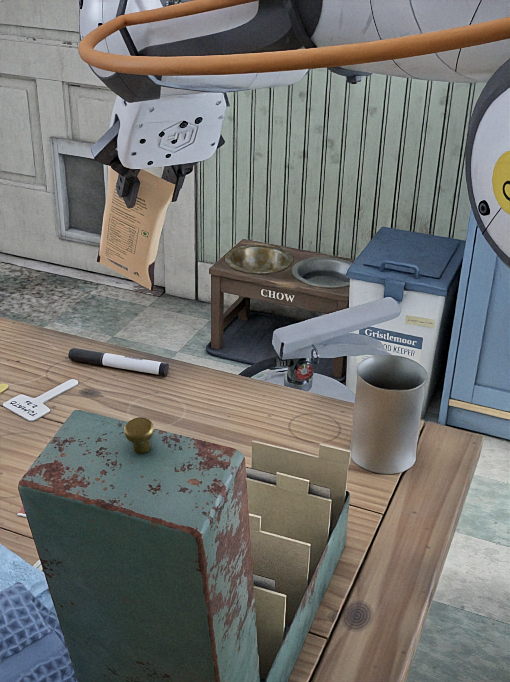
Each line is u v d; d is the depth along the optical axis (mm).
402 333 2272
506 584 1859
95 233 3073
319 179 2612
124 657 537
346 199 2607
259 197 2718
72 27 2725
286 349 1278
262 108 2581
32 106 2928
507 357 2188
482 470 2199
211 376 1140
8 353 1181
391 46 303
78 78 2793
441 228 2530
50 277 3118
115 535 456
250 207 2747
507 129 307
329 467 824
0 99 2956
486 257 2084
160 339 2745
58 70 2809
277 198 2695
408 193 2522
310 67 313
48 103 2881
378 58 306
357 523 898
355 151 2528
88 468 466
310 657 749
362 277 2234
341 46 308
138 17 534
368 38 449
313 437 1027
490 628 1753
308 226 2697
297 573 739
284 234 2743
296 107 2538
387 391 916
